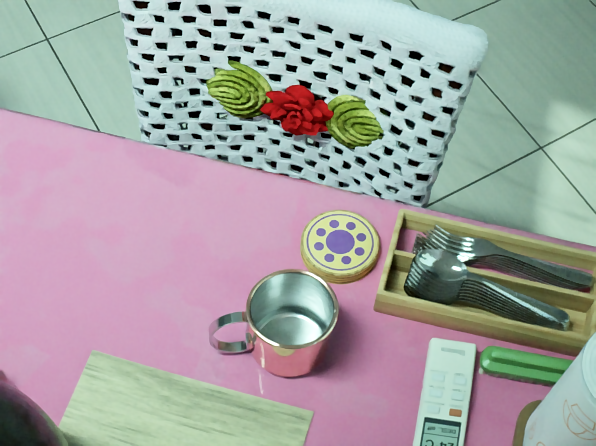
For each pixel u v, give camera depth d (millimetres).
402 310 1071
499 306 1051
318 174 1351
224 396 1043
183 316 1111
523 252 1101
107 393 1055
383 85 1170
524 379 1008
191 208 1196
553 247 1075
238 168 1215
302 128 1266
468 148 2149
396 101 1172
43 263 1169
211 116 1316
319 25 1166
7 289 1150
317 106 1239
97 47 2425
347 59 1192
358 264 1110
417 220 1124
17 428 824
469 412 1004
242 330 1094
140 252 1169
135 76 1282
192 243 1170
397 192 1264
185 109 1311
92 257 1169
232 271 1143
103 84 2349
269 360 1025
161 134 1343
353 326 1084
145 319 1112
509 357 1001
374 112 1205
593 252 1063
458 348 1033
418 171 1220
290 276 1039
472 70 1135
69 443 1020
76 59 2406
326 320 1059
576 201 2034
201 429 1020
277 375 1055
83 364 1082
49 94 2342
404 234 1141
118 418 1036
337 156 1294
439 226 1119
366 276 1121
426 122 1163
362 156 1268
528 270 1076
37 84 2365
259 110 1285
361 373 1047
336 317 994
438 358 1028
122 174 1231
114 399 1050
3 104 2333
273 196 1189
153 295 1131
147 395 1051
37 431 839
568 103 2204
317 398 1033
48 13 2512
